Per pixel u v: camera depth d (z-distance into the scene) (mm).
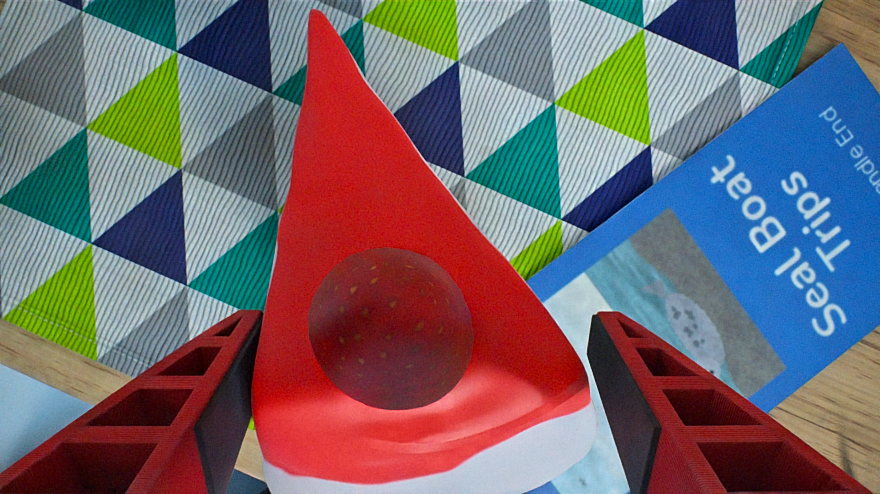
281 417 96
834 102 232
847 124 233
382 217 101
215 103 232
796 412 236
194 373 98
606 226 229
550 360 100
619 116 233
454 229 103
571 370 102
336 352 75
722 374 231
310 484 107
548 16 233
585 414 116
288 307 97
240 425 96
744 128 231
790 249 232
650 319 230
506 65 233
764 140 231
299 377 95
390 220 102
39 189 231
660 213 230
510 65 233
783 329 232
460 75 233
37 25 232
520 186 232
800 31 233
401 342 67
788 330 232
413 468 101
